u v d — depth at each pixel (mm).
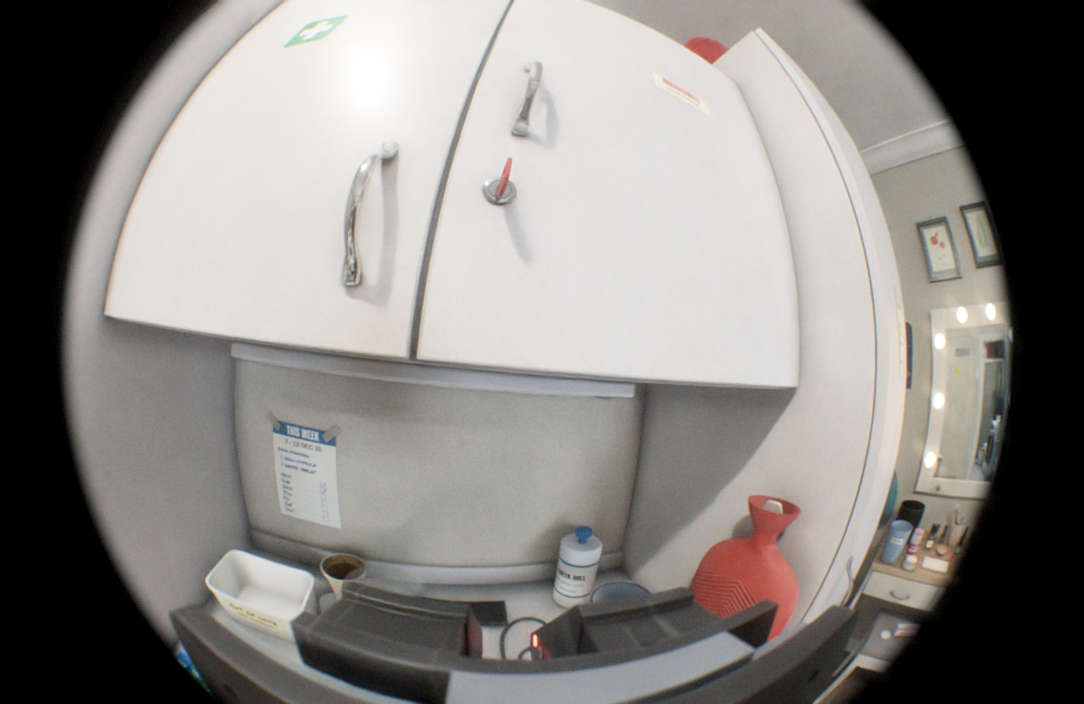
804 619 163
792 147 281
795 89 227
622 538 640
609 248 223
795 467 288
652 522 560
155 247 99
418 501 517
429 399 536
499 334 197
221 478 323
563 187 215
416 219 183
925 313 470
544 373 225
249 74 117
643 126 246
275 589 278
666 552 492
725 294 260
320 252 163
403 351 179
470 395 558
